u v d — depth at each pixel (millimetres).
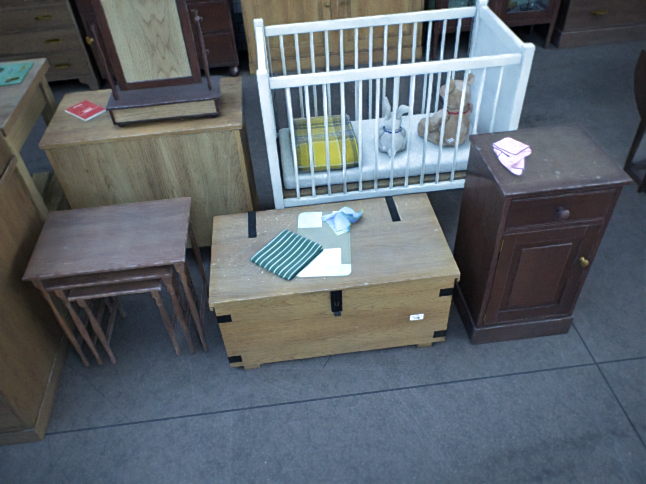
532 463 1798
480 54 2482
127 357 2206
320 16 3871
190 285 2313
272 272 1925
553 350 2123
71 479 1840
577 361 2080
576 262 1906
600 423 1889
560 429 1881
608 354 2096
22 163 2086
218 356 2186
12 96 2086
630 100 3515
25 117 2187
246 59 4304
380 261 1938
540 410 1937
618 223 2648
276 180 2278
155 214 2015
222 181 2301
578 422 1896
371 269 1911
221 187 2321
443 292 1948
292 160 2450
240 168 2268
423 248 1976
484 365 2089
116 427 1976
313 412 1979
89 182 2231
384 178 2410
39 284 1847
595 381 2012
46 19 3653
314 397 2024
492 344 2159
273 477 1809
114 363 2181
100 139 2105
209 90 2151
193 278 2521
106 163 2180
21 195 2009
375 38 4016
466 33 4456
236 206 2398
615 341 2139
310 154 2228
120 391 2088
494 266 1872
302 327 1992
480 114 2568
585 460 1796
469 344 2165
